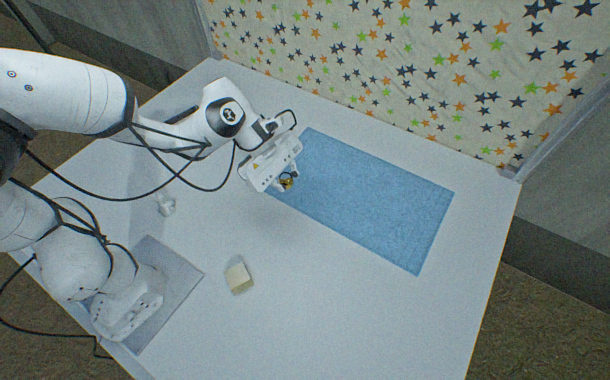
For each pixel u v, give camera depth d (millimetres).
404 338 840
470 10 846
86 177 1191
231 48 1536
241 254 992
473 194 1099
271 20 1263
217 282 942
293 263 970
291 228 1041
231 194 1127
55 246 590
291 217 1065
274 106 1398
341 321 869
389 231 1022
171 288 921
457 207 1070
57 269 566
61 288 560
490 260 958
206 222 1063
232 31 1442
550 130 959
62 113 422
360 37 1093
